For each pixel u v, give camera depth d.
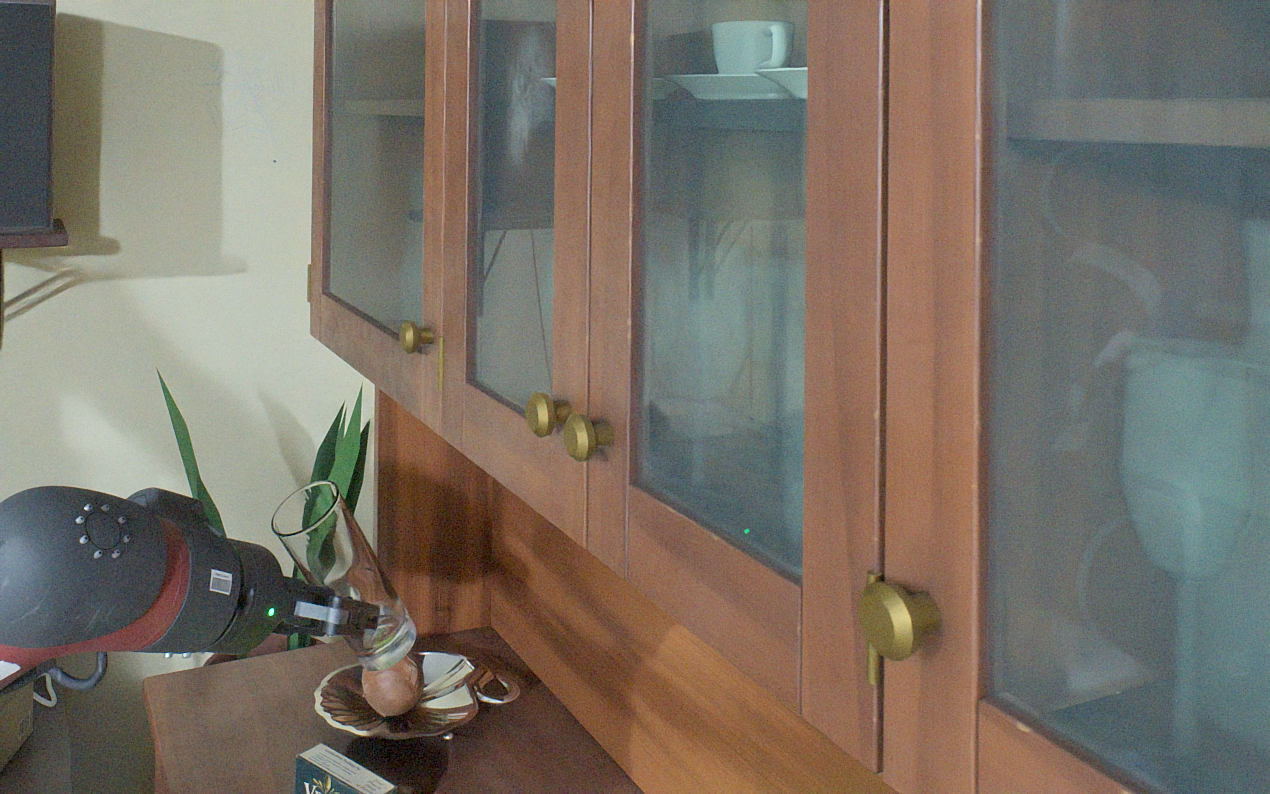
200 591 0.734
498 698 1.294
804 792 0.955
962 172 0.476
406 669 1.313
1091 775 0.415
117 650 0.710
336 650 1.497
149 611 0.699
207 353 1.918
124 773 1.860
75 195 1.834
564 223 0.815
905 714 0.501
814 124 0.564
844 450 0.540
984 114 0.469
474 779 1.213
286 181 1.974
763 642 0.595
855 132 0.536
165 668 1.887
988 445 0.469
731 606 0.622
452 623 1.550
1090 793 0.416
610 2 0.757
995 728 0.456
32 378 1.806
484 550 1.569
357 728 1.248
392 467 1.516
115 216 1.859
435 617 1.540
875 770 0.519
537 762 1.246
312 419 1.990
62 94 1.827
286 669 1.445
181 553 0.730
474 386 0.972
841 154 0.545
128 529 0.696
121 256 1.862
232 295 1.935
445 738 1.280
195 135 1.911
